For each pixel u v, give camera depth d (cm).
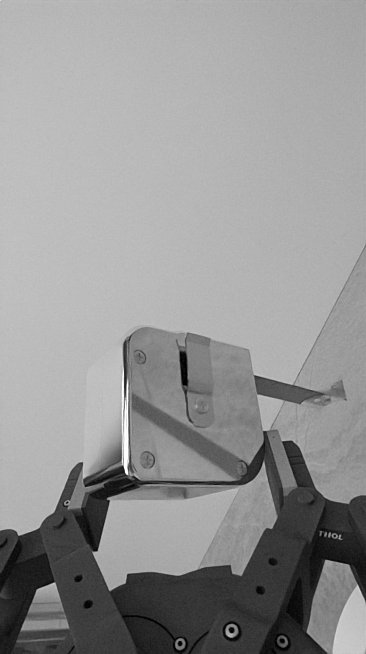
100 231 40.5
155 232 41.9
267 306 49.1
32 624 60.2
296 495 13.8
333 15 37.0
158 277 44.2
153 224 41.5
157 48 34.9
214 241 43.8
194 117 38.0
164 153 38.8
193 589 11.3
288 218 44.7
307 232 46.0
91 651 9.4
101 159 37.7
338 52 38.5
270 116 39.5
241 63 36.9
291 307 50.0
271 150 41.0
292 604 12.1
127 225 40.9
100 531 16.2
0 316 41.9
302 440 51.8
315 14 36.6
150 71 35.5
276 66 37.7
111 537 60.6
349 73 39.5
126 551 62.7
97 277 42.5
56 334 44.3
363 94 40.7
